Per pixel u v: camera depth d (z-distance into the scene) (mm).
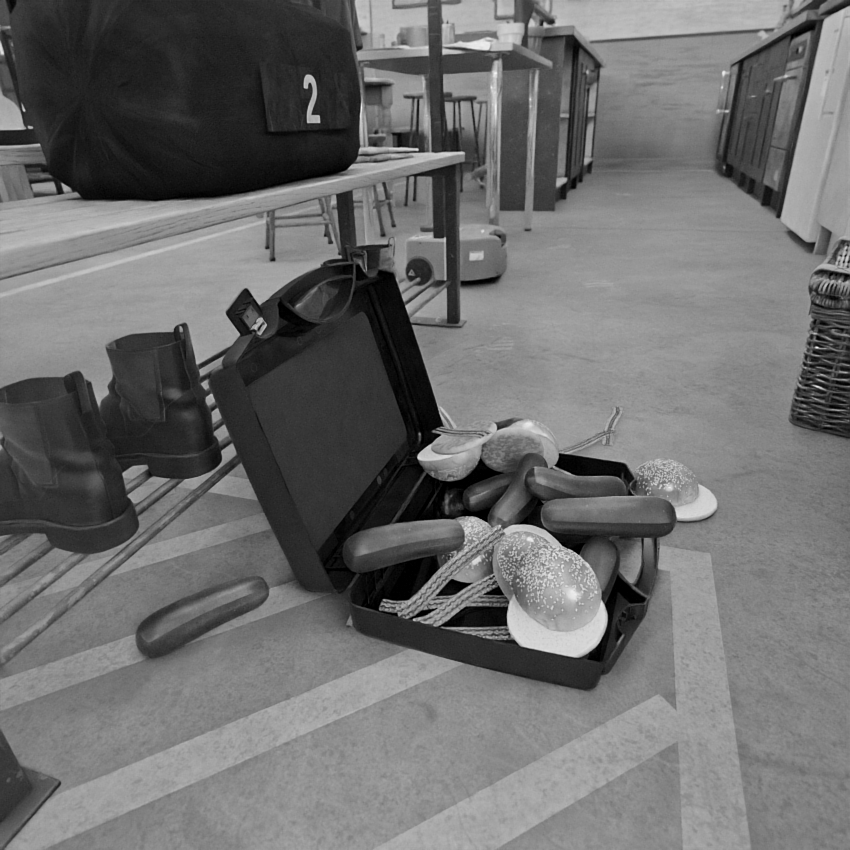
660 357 1424
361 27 6233
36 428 552
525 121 3514
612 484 805
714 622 680
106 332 1732
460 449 824
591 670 582
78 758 555
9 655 503
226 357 581
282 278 2280
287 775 535
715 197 4053
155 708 601
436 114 1865
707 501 872
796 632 664
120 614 719
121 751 560
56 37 631
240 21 685
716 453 1017
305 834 490
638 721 572
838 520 842
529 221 3044
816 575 744
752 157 4016
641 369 1361
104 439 598
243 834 491
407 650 657
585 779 524
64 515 599
